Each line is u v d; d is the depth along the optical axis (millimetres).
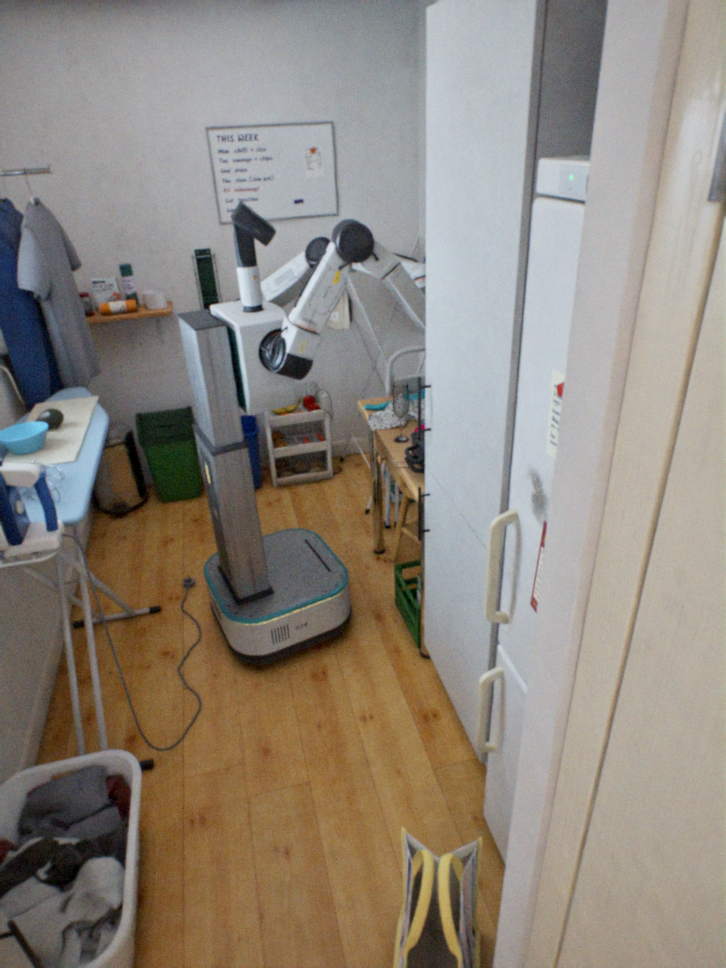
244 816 1842
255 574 2258
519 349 1200
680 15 286
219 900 1642
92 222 2933
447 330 1502
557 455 445
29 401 2383
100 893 1402
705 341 308
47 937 1309
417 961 1493
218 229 3083
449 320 1479
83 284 3048
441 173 1383
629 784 443
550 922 627
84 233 2947
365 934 1558
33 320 2324
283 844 1765
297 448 3434
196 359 1884
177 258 3098
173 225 3025
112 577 2870
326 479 3585
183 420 3260
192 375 2009
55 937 1320
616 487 398
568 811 544
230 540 2146
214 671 2344
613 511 406
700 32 279
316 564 2463
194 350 1875
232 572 2239
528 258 1112
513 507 1241
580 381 401
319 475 3550
